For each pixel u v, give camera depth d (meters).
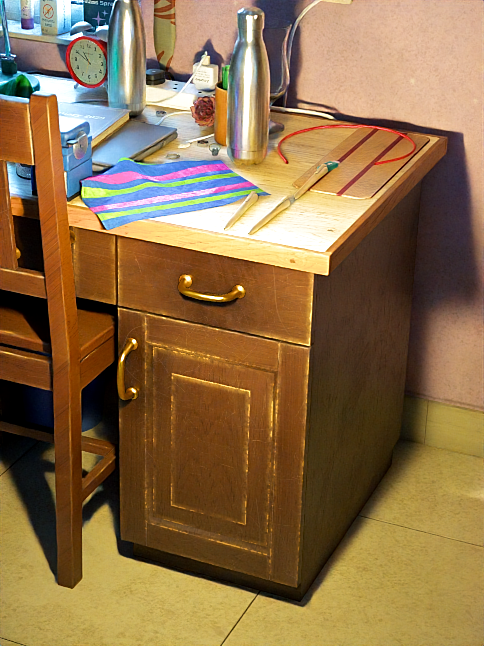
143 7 2.836
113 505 2.722
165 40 2.802
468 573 2.553
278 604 2.458
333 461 2.447
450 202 2.736
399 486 2.809
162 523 2.460
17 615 2.411
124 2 2.561
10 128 2.124
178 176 2.364
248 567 2.418
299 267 2.114
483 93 2.627
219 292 2.228
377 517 2.708
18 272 2.260
